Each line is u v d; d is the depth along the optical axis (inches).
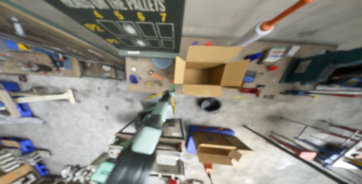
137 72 27.96
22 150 84.90
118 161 6.08
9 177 79.75
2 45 28.80
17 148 84.24
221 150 54.50
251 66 25.41
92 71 52.10
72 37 15.36
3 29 12.99
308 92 24.17
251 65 25.32
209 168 62.26
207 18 17.23
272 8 14.24
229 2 13.78
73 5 9.08
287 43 22.97
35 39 17.14
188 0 13.93
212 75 25.00
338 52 17.88
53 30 13.37
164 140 41.60
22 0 16.19
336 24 16.44
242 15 15.97
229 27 19.27
